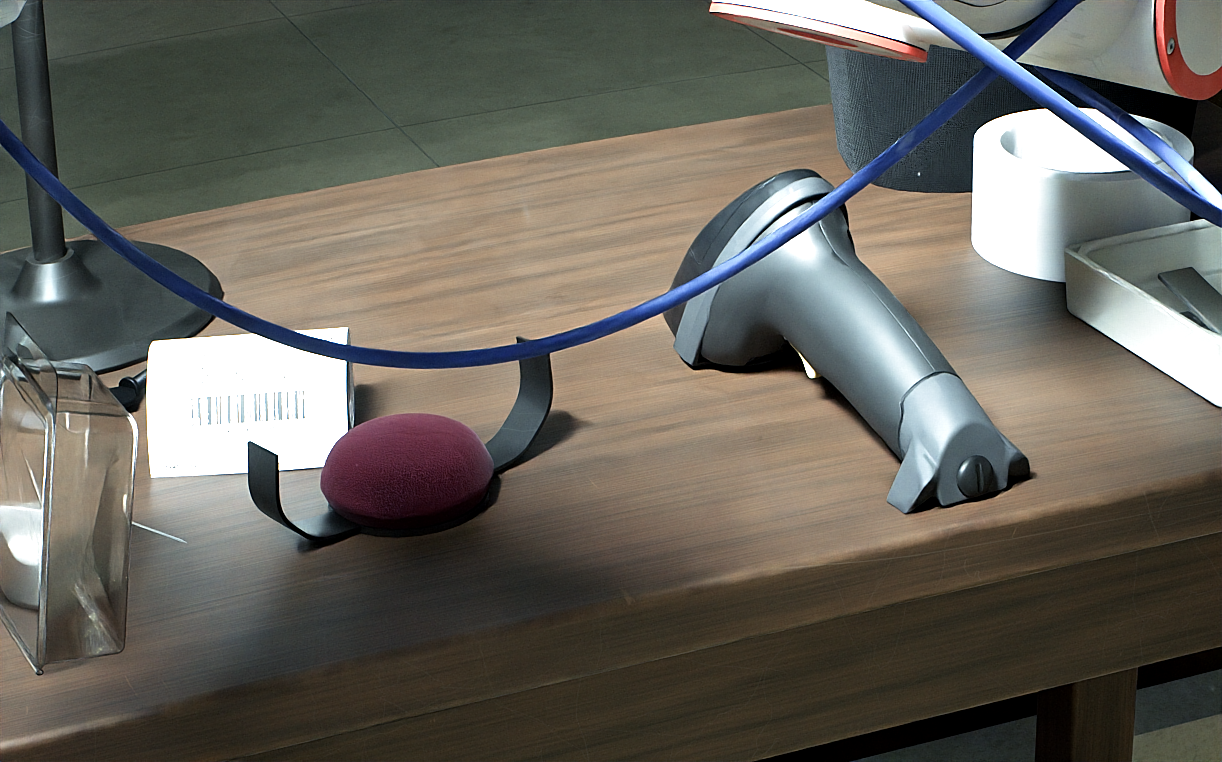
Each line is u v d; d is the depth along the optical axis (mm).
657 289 1250
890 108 1327
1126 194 1238
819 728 1113
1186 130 1384
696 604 1022
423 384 1165
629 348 1195
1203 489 1099
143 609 1003
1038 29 853
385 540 1047
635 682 1065
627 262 1277
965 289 1251
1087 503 1078
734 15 974
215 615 999
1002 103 1326
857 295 1092
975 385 1164
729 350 1155
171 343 1105
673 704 1077
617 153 1401
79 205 796
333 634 988
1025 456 1080
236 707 958
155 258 1263
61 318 1200
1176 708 1889
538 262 1278
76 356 1173
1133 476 1094
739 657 1080
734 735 1097
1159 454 1111
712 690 1082
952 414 1063
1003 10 845
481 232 1311
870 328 1084
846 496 1078
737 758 1103
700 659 1073
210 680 961
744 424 1131
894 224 1318
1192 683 1917
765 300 1124
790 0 954
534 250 1290
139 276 1241
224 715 958
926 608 1108
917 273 1266
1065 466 1101
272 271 1274
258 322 834
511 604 1006
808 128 1433
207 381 1092
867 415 1091
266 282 1262
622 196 1349
